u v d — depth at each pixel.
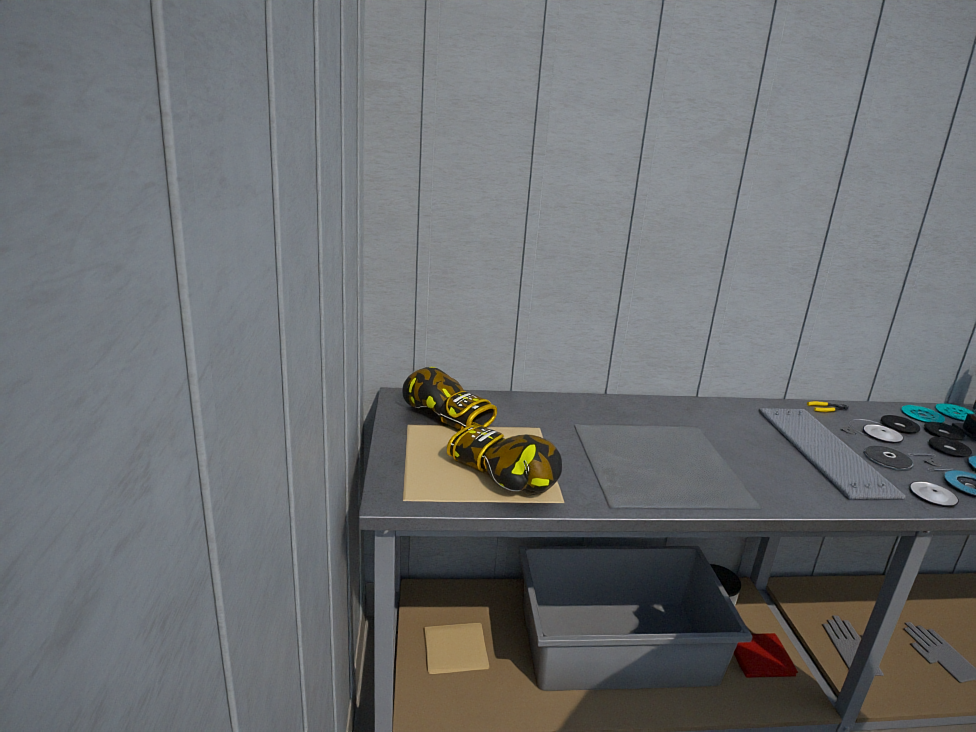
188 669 0.485
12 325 0.262
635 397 2.031
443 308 1.908
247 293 0.625
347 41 1.295
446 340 1.946
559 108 1.722
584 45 1.668
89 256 0.322
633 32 1.665
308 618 1.053
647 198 1.832
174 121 0.407
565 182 1.797
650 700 1.819
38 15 0.268
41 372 0.284
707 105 1.749
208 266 0.507
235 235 0.577
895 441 1.852
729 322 1.999
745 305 1.981
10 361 0.261
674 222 1.865
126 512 0.374
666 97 1.732
